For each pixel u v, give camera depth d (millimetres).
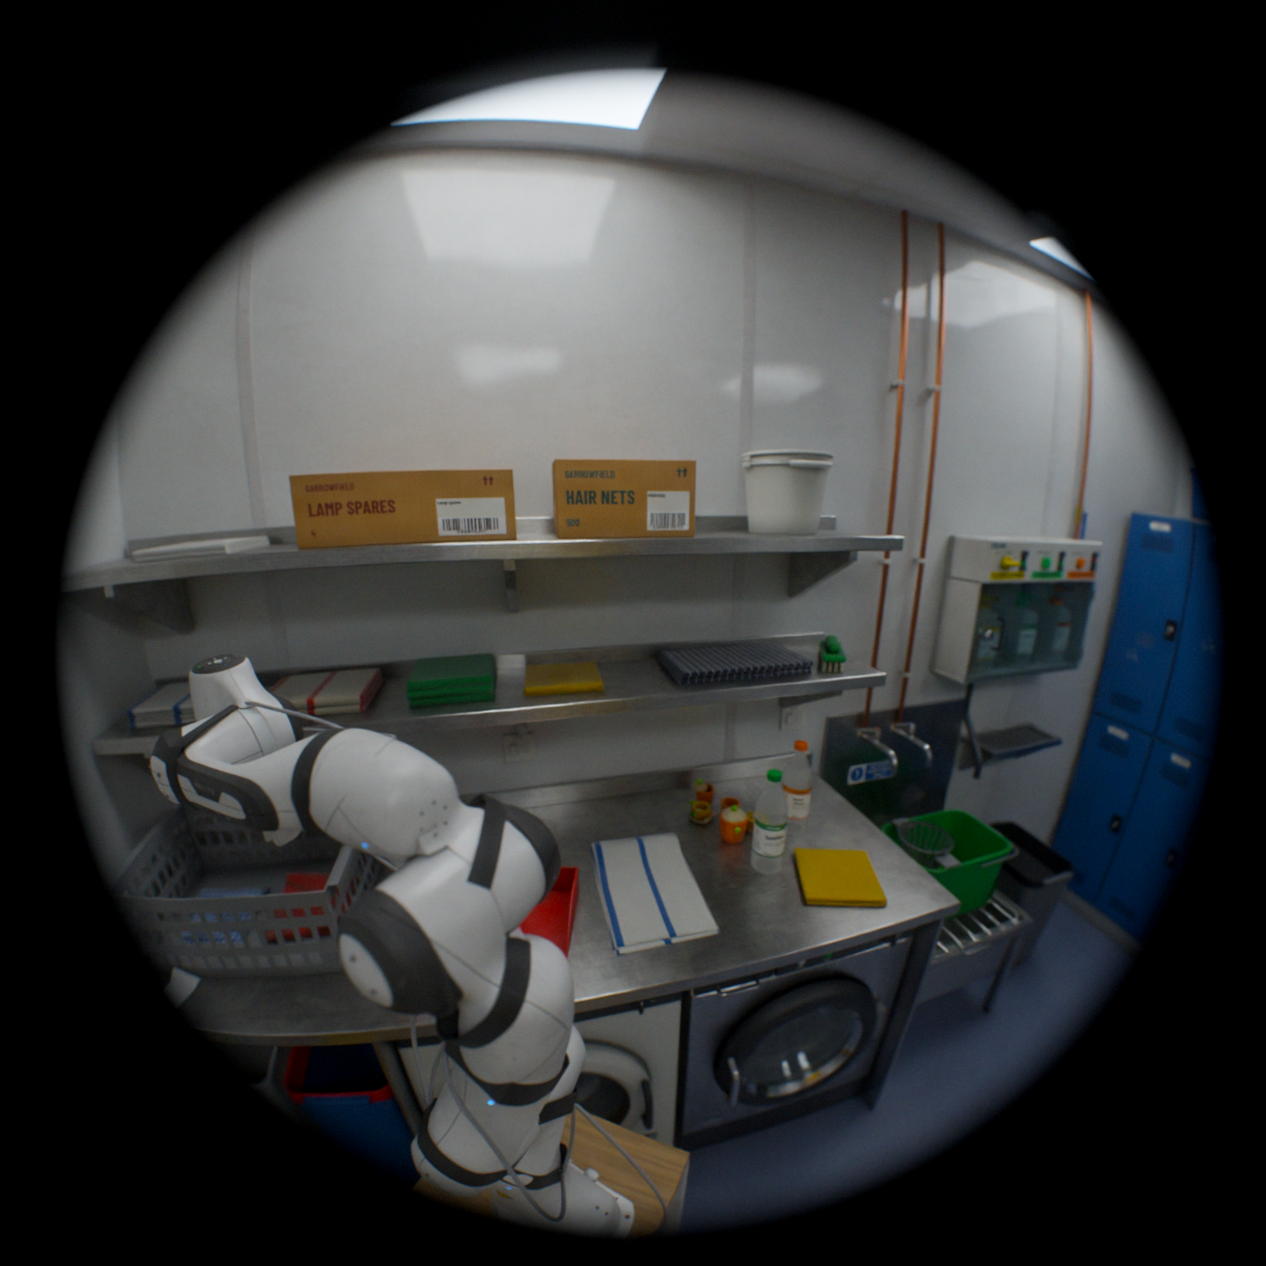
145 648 1116
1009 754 1718
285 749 485
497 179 1032
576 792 1489
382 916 365
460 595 1281
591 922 1052
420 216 1018
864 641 1620
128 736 898
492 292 1106
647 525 1076
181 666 1151
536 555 999
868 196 1194
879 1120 1314
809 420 1374
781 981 1111
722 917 1063
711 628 1475
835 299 1296
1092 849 1979
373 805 411
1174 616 1613
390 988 348
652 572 1386
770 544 1114
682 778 1565
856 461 1442
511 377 1170
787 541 1122
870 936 1015
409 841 421
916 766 1812
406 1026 799
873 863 1215
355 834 419
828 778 1719
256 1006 792
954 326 1398
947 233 1309
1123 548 1833
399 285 1053
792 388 1338
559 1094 546
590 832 1355
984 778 1957
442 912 386
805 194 1195
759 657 1320
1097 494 1719
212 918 970
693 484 1069
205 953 816
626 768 1535
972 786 1950
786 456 1130
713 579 1435
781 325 1284
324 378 1070
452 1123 452
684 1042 1134
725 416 1317
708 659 1304
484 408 1175
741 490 1381
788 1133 1310
